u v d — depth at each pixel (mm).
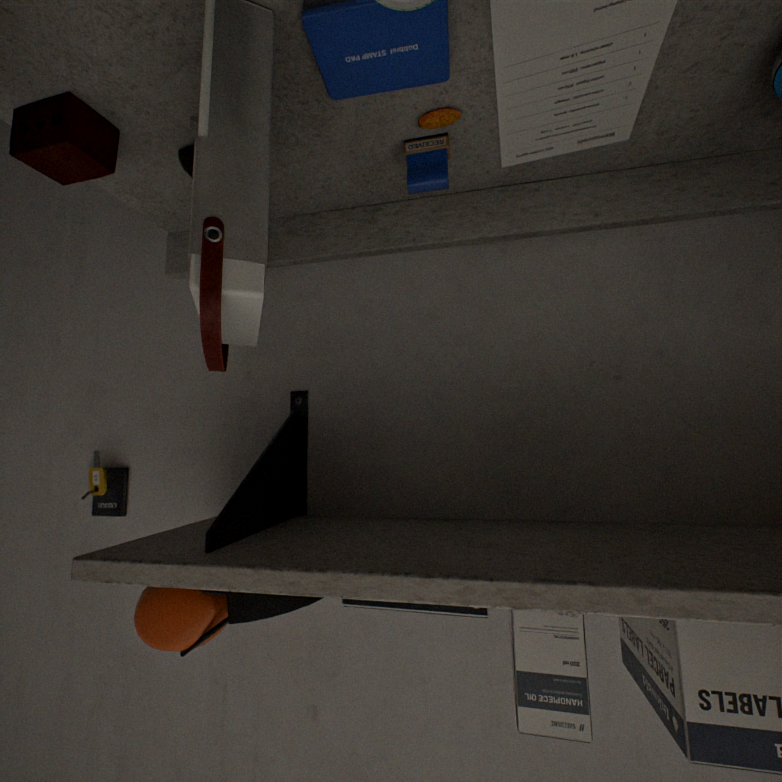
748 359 471
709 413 473
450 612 358
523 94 389
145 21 316
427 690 499
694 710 285
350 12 295
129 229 684
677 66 363
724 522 457
